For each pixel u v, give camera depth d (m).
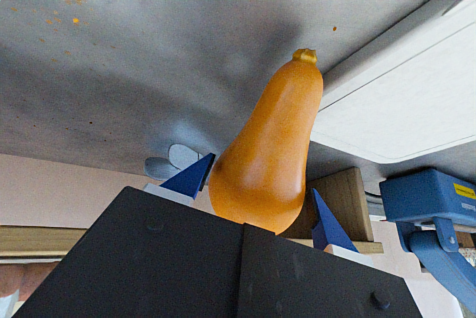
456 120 0.216
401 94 0.181
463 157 0.334
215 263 0.087
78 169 0.426
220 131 0.259
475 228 0.441
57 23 0.140
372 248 0.315
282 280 0.090
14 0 0.129
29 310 0.061
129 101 0.209
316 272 0.097
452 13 0.123
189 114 0.229
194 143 0.285
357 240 0.334
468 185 0.405
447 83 0.170
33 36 0.148
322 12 0.136
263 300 0.074
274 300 0.076
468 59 0.150
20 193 0.381
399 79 0.165
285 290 0.087
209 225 0.100
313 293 0.089
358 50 0.161
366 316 0.088
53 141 0.275
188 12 0.135
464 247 3.310
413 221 0.376
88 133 0.259
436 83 0.170
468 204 0.377
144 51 0.160
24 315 0.060
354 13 0.137
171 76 0.182
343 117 0.209
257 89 0.197
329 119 0.212
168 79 0.184
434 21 0.127
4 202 0.370
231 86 0.193
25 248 0.141
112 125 0.245
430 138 0.247
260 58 0.167
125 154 0.311
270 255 0.093
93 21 0.139
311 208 0.162
